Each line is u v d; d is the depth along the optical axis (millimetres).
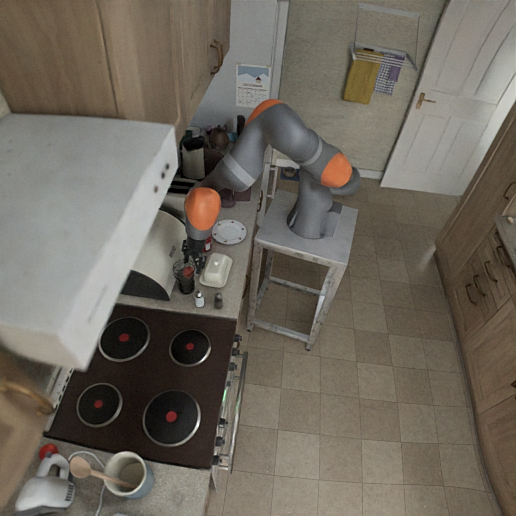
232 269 1600
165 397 1200
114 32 663
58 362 507
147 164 683
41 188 614
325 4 2571
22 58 703
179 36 1069
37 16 641
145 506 972
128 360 1284
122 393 1203
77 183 630
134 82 826
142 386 1226
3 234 535
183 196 1622
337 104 3203
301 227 1702
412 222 3322
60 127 756
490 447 1801
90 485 992
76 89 752
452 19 2405
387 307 2641
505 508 1759
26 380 544
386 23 2615
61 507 911
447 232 2748
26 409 547
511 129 1989
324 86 3091
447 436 2027
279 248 1699
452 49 2562
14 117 781
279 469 1866
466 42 2512
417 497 1791
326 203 1618
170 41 1006
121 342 1322
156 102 982
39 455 995
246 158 1151
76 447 1060
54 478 872
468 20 2407
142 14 773
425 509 1753
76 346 483
